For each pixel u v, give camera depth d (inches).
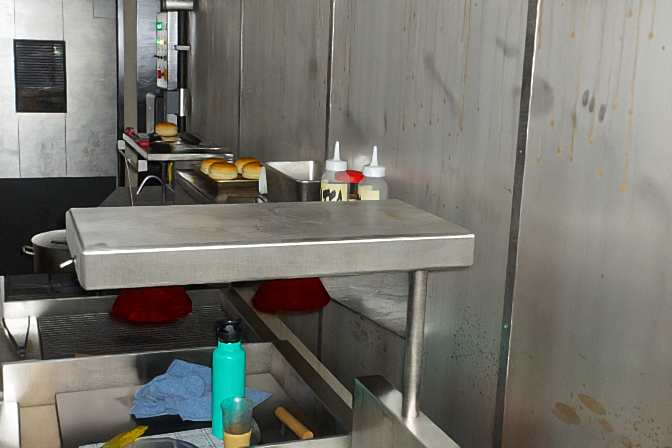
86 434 77.48
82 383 86.75
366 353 83.03
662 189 44.74
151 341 100.39
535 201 55.54
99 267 46.98
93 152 222.75
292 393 86.49
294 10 99.72
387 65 76.16
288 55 102.40
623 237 47.71
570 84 51.68
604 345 49.57
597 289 49.98
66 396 85.36
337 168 71.92
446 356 67.71
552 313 54.23
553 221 53.78
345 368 88.44
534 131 55.37
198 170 102.86
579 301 51.61
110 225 52.44
